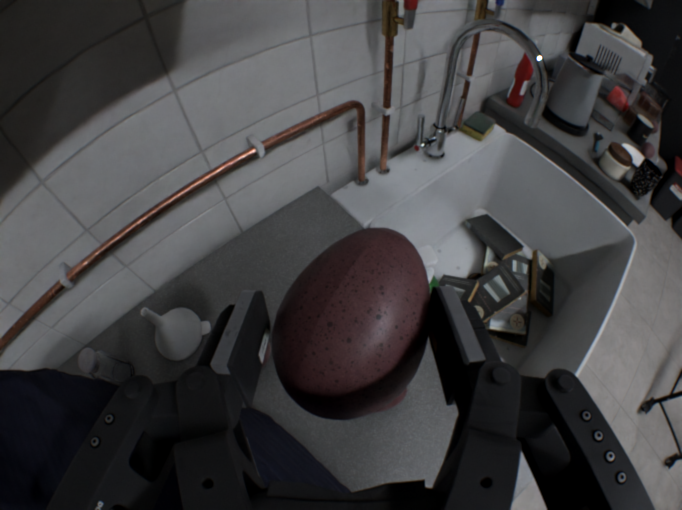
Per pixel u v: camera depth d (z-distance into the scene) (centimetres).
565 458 5.5
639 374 101.5
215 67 30.7
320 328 8.9
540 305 71.9
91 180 28.9
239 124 39.1
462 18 48.0
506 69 73.5
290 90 40.3
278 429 29.4
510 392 6.0
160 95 28.6
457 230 93.1
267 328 11.1
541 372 52.8
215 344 8.6
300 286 10.2
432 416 35.5
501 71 72.6
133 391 6.1
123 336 43.4
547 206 74.0
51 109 19.8
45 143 21.5
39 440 6.8
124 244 38.5
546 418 5.8
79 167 26.6
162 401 6.6
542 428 6.0
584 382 107.3
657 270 132.3
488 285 74.6
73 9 14.5
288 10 30.3
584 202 62.4
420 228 74.7
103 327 44.7
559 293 78.4
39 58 15.2
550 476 5.1
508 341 71.1
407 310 9.2
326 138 52.1
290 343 9.4
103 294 40.8
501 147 76.1
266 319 11.0
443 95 53.5
